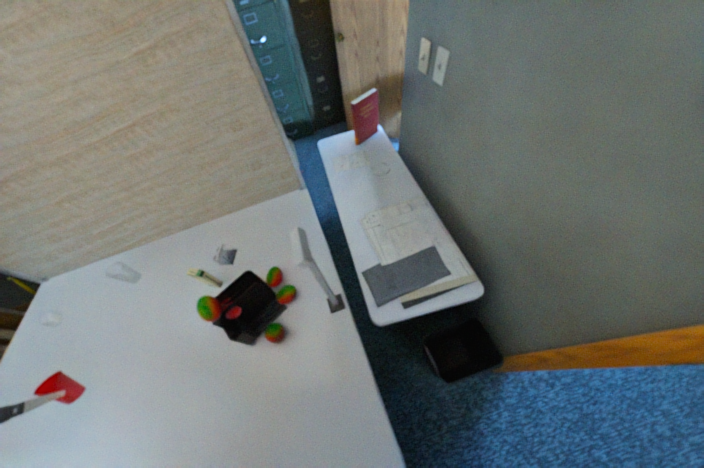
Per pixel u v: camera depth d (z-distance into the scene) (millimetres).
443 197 1129
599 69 431
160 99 765
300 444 656
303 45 2168
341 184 1250
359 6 1721
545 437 1069
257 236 1125
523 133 618
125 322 977
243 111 874
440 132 976
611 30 400
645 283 471
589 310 604
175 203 1092
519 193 694
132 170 913
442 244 940
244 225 1182
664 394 1082
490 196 816
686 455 971
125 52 656
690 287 410
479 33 646
